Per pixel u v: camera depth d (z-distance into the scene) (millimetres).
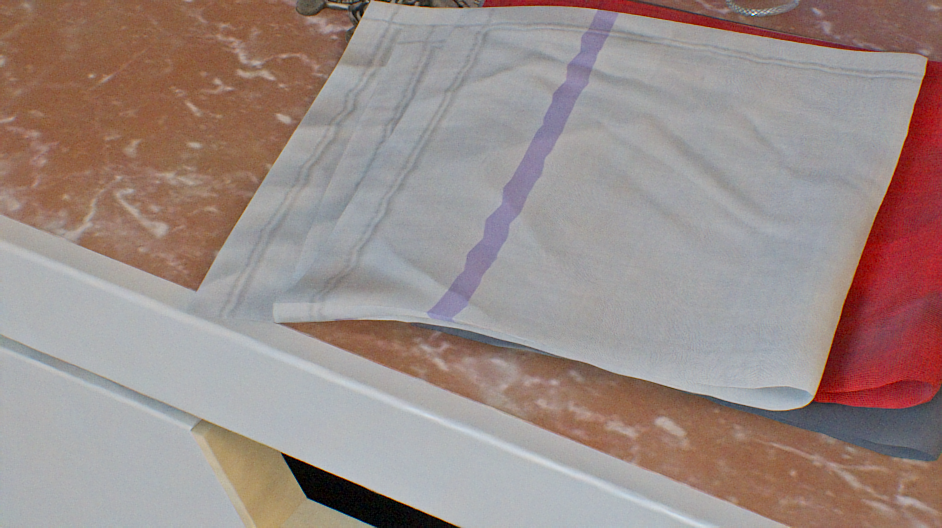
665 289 573
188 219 618
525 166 609
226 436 617
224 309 586
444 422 563
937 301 557
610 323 563
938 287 560
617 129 622
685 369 552
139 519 645
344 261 587
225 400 599
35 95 659
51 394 635
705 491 544
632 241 586
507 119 627
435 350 580
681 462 552
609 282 574
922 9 700
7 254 611
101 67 670
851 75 642
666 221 593
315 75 669
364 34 679
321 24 689
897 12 699
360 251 589
